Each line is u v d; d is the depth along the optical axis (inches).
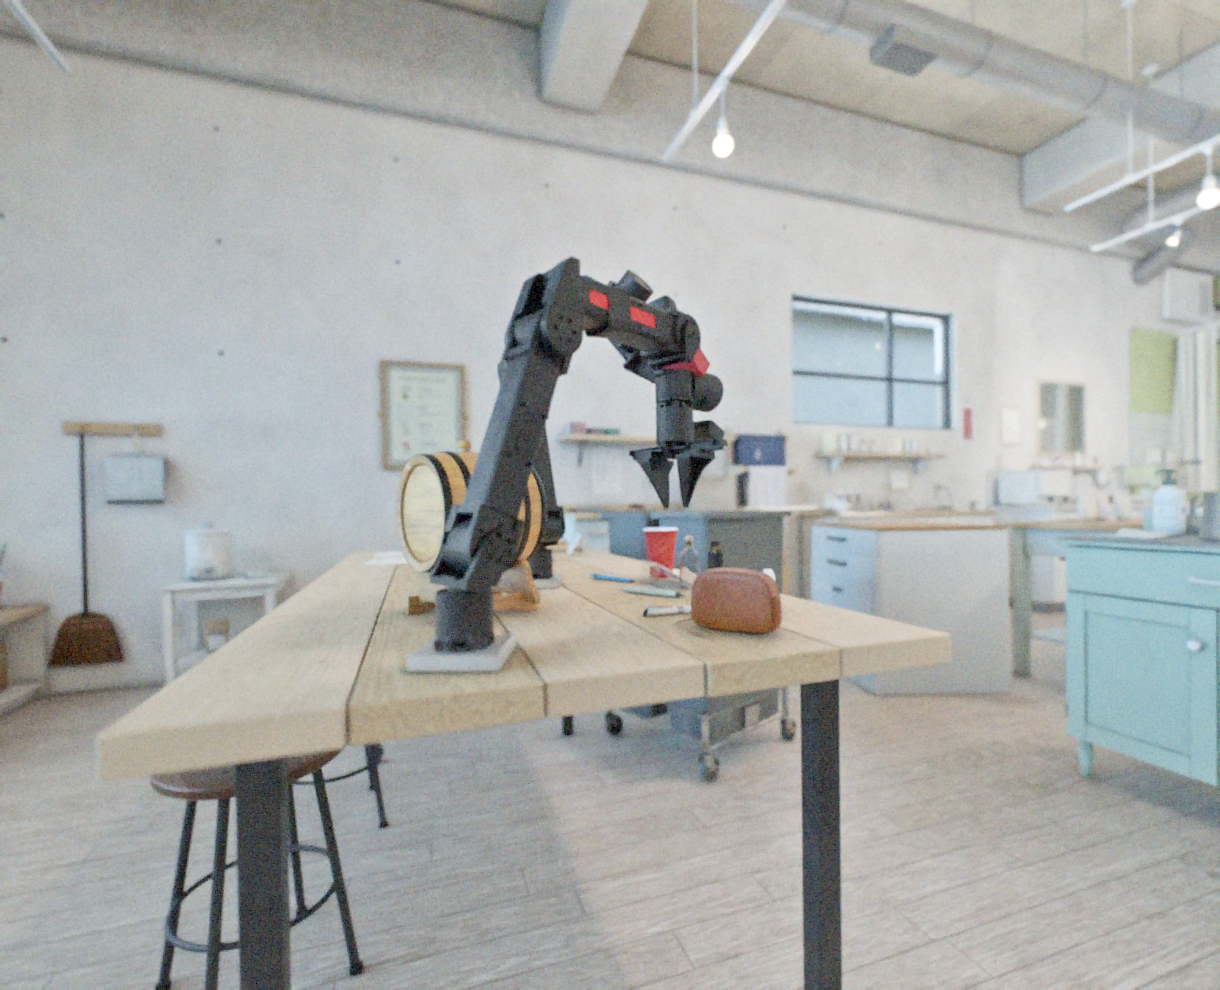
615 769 75.67
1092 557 69.30
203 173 117.63
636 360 38.76
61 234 110.08
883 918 47.95
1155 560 63.38
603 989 41.32
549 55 127.69
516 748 82.69
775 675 23.86
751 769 75.12
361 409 127.71
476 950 45.12
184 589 103.62
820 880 31.40
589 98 135.61
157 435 114.84
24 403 108.40
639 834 60.68
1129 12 130.70
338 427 126.20
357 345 127.36
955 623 103.04
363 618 33.17
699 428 34.19
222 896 37.19
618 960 43.93
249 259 120.41
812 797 31.79
